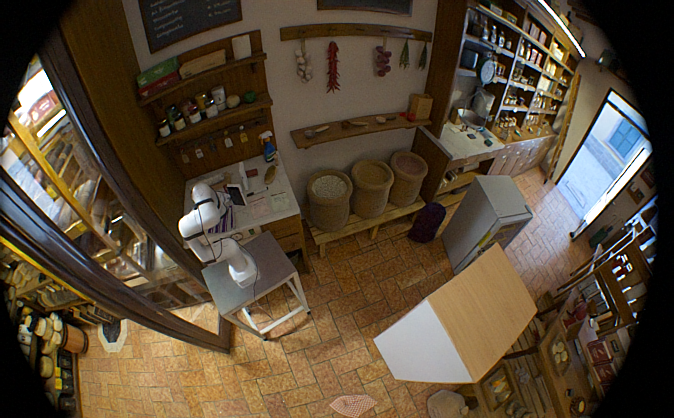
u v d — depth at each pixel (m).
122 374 1.189
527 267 1.901
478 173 2.201
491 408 0.810
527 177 2.824
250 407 1.284
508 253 2.039
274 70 1.163
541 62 1.272
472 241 1.646
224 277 1.104
